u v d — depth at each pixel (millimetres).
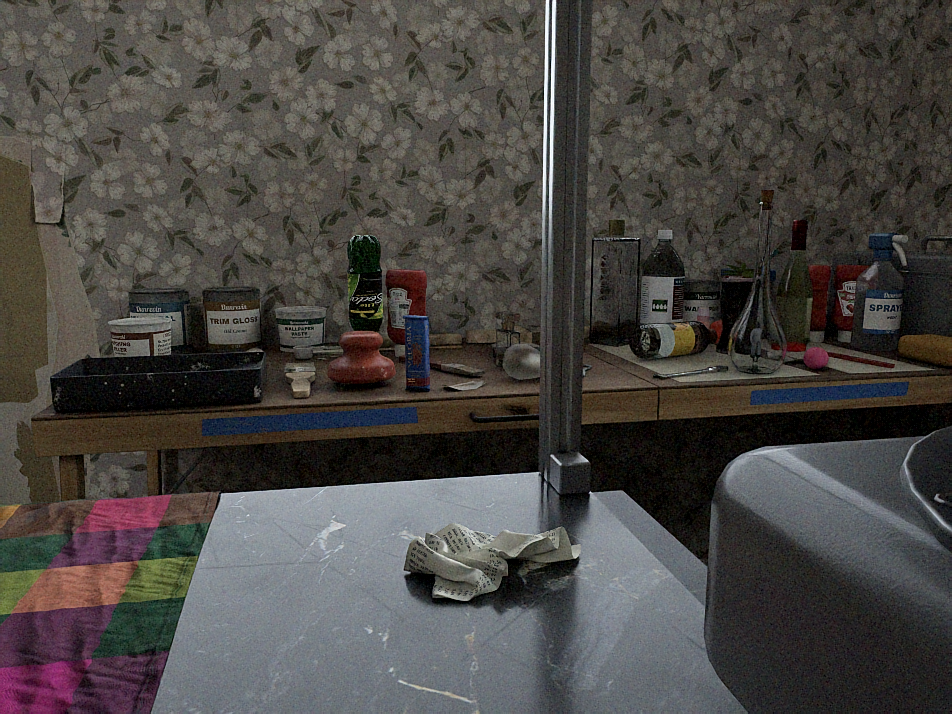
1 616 406
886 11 1736
